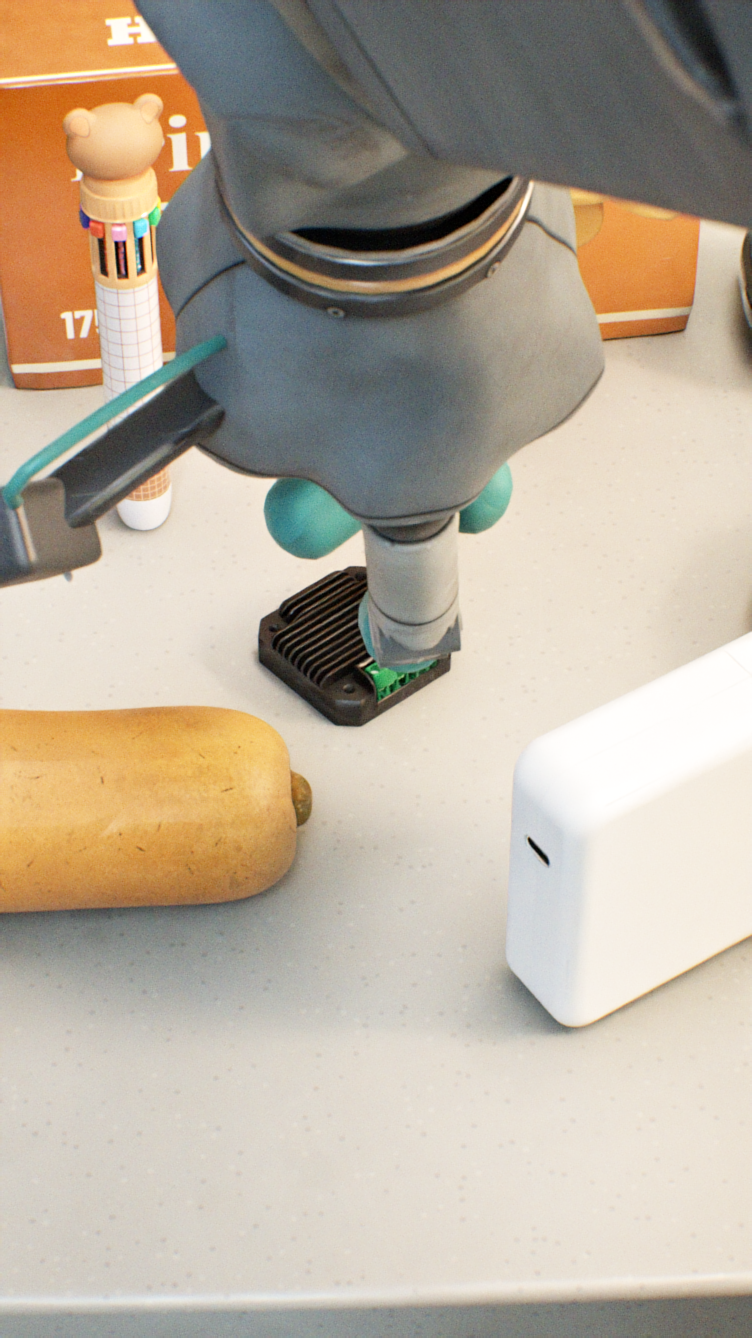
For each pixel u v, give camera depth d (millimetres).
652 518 807
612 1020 676
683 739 632
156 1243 631
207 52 404
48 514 532
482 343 525
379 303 505
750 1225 633
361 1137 652
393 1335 631
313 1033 674
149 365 762
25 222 807
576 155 293
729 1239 630
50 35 793
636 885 644
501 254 511
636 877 642
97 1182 643
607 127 276
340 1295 621
